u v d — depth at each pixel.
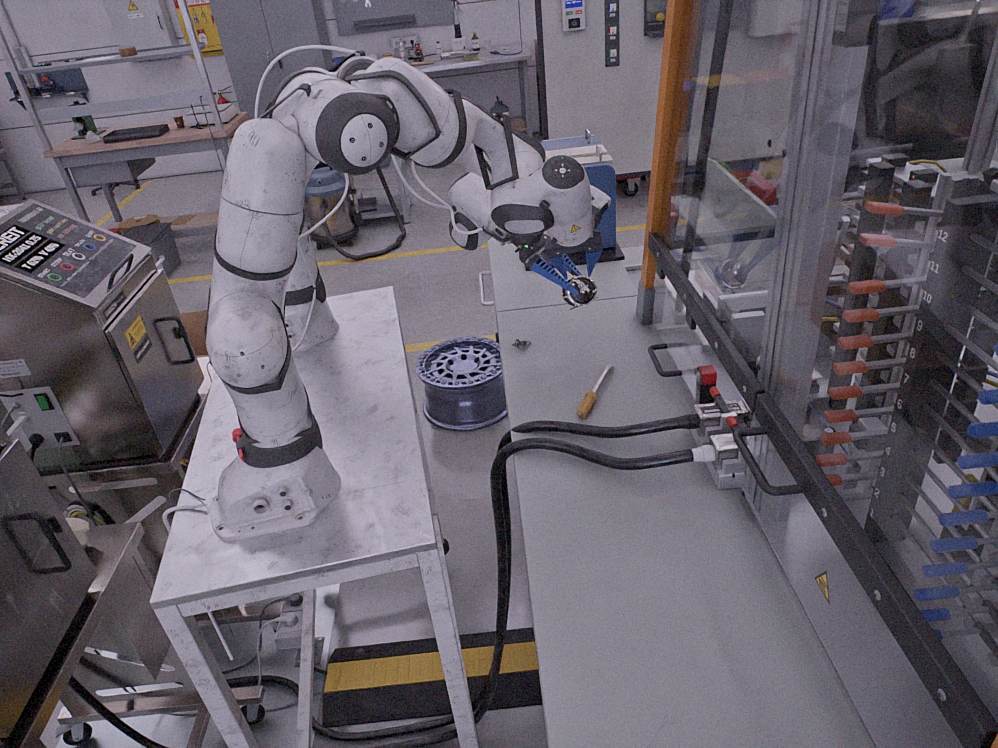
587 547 1.123
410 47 6.928
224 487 1.158
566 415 1.426
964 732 0.593
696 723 0.864
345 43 6.881
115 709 1.978
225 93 7.070
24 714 1.259
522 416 1.439
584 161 1.975
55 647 1.328
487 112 1.175
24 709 1.267
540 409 1.453
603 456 1.253
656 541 1.118
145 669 1.904
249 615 2.211
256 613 2.214
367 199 5.668
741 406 1.269
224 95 7.079
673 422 1.273
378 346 1.650
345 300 1.883
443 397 3.104
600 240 1.377
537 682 2.026
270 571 1.084
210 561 1.116
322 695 2.099
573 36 4.758
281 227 0.959
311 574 1.088
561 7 4.661
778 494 0.862
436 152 1.056
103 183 5.133
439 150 1.054
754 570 1.050
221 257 0.979
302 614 2.112
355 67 1.386
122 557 1.579
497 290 1.949
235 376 0.964
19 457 1.290
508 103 7.253
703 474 1.238
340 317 1.800
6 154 7.070
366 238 5.303
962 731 0.595
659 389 1.469
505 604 1.592
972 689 0.600
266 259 0.969
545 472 1.286
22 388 1.713
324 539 1.131
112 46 6.813
